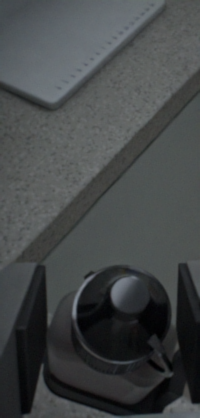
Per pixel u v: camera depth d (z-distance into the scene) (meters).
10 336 0.097
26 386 0.106
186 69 0.509
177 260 0.763
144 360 0.116
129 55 0.517
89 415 0.311
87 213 0.447
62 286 0.466
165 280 0.753
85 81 0.486
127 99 0.479
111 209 0.484
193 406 0.318
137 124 0.460
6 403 0.093
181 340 0.131
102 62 0.498
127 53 0.519
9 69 0.480
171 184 0.597
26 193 0.408
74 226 0.438
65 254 0.443
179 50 0.526
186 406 0.317
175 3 0.576
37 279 0.123
